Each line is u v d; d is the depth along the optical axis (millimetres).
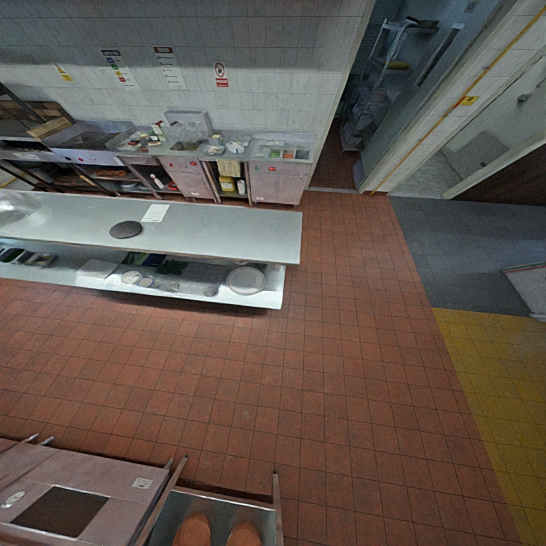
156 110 1860
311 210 2522
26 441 1137
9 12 1296
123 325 1614
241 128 1947
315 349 1494
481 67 1301
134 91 1709
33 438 1172
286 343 1522
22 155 2027
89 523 734
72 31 1355
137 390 1338
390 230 2288
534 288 1677
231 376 1387
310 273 1922
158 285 909
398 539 958
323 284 1845
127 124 2011
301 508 1019
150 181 2423
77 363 1442
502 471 1097
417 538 960
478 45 1216
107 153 1855
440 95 1479
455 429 1207
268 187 2096
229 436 1192
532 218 2406
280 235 531
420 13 2219
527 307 1694
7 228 554
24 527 700
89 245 532
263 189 2141
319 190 2798
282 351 1486
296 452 1148
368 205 2580
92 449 1160
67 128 1998
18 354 1482
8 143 2116
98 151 1842
